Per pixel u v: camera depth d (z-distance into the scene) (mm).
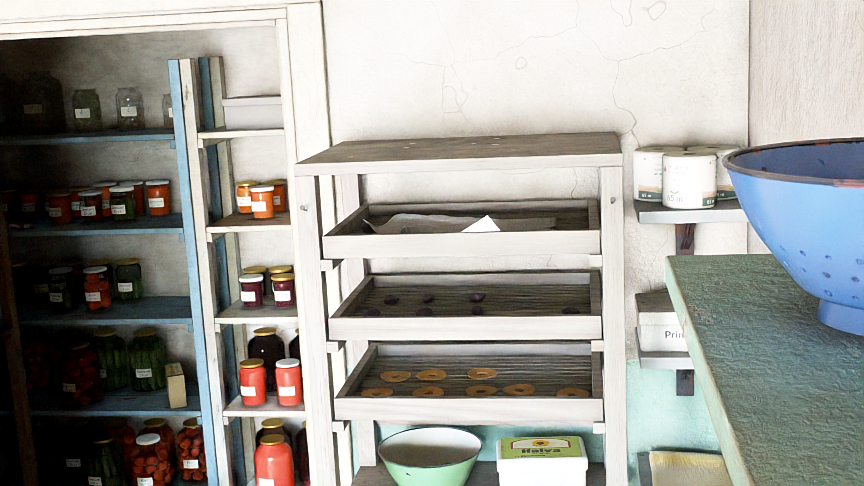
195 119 3674
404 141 1956
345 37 1990
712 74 1907
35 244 4237
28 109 3930
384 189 2037
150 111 4059
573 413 1704
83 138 3746
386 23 1974
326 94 2003
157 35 3995
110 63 4043
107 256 4203
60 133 3974
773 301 637
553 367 1930
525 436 2095
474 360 1995
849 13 1181
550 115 1964
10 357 3860
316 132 2017
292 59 1996
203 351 3844
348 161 1674
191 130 3683
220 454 3916
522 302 1856
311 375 1745
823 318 587
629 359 2034
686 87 1918
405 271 2063
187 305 4018
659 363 1821
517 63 1954
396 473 1928
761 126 1788
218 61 3929
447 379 1896
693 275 713
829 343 549
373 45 1986
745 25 1883
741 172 554
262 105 3711
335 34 1992
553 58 1942
